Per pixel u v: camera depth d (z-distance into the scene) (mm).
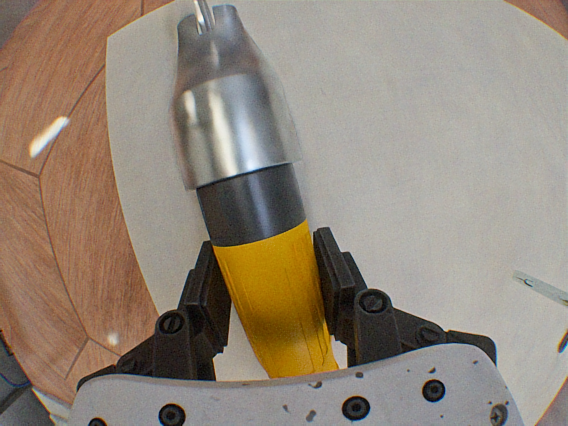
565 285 134
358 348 55
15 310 148
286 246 83
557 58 98
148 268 132
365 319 63
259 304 85
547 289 89
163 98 119
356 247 129
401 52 113
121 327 140
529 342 143
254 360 139
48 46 108
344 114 120
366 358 52
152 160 124
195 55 74
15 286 142
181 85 71
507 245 128
